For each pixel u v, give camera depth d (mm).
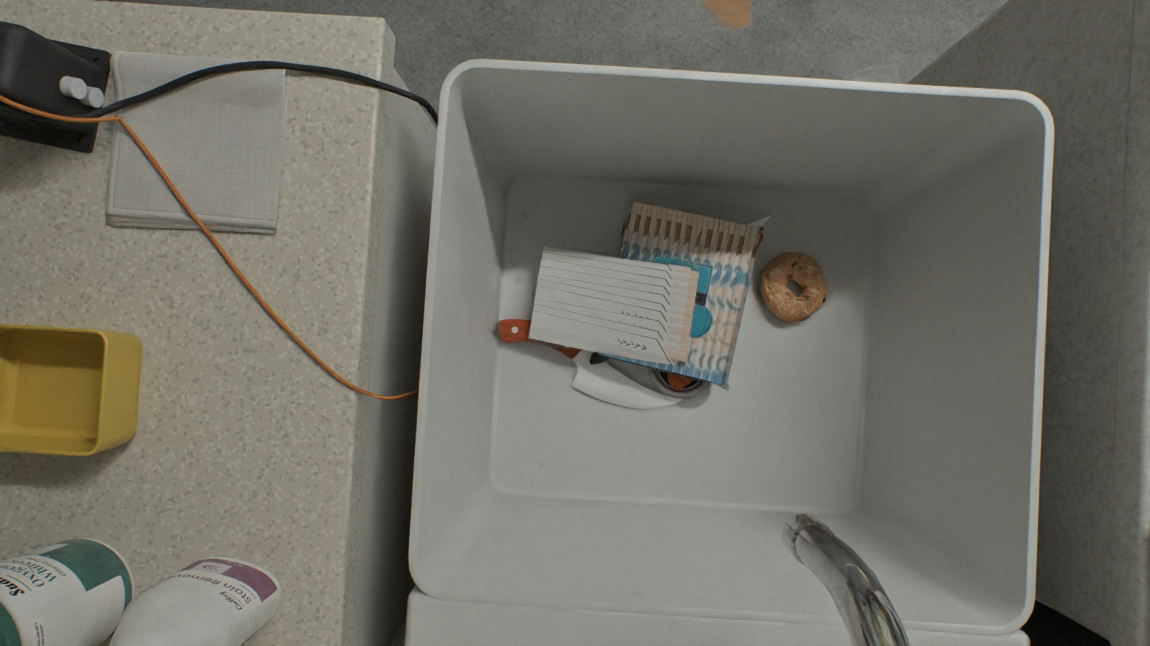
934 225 756
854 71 1474
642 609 581
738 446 893
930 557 712
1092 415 594
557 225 905
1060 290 644
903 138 699
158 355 562
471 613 582
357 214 565
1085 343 607
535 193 907
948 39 1475
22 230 567
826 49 1477
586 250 903
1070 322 628
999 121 634
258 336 562
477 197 737
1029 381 592
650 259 850
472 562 653
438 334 614
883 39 1476
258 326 562
